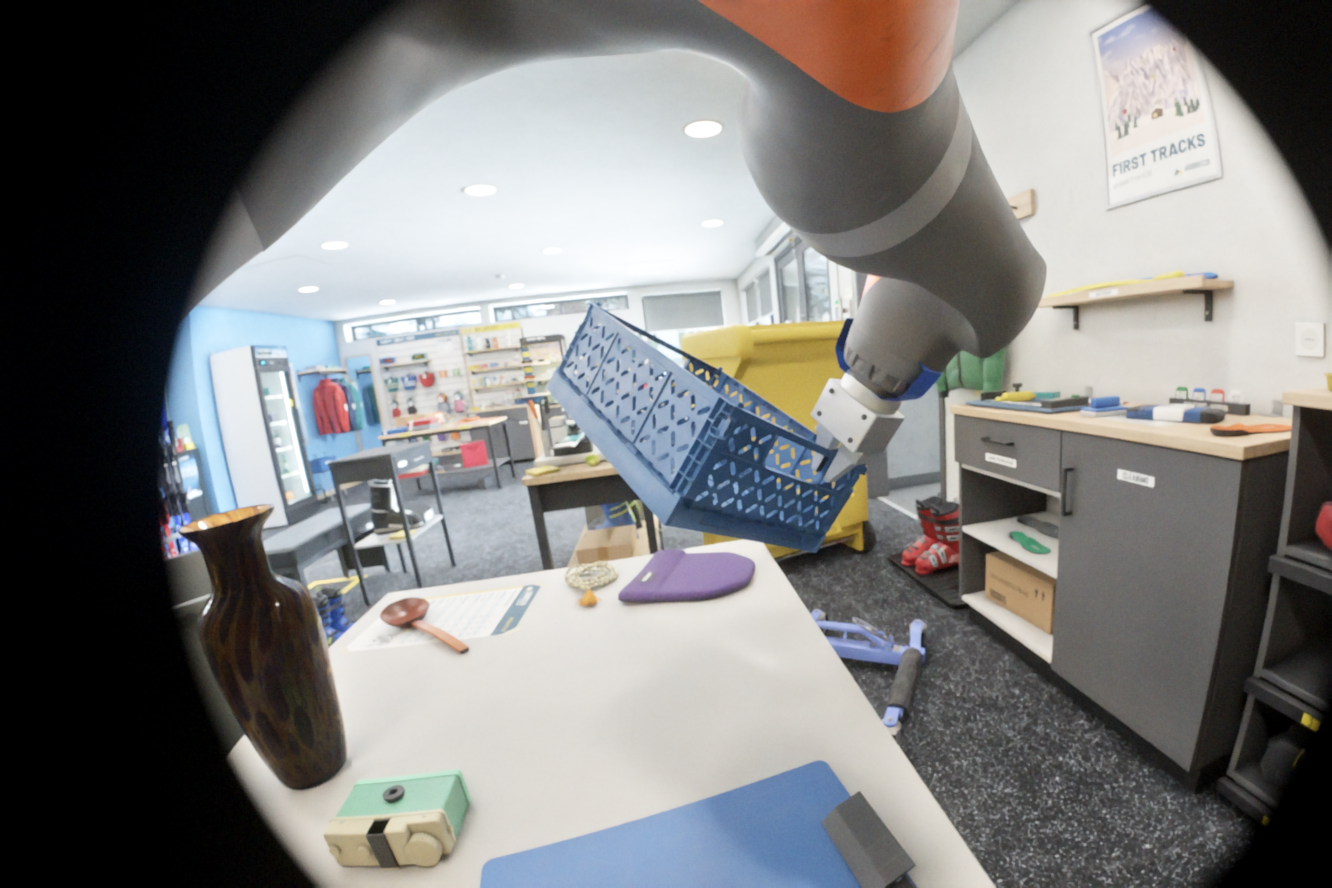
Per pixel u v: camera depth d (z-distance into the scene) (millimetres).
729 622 804
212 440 4574
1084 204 1736
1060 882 1004
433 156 2679
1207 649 1054
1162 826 1080
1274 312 1169
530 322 7865
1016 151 2012
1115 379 1745
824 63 176
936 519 2596
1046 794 1250
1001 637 1962
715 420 466
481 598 975
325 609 2250
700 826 434
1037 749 1410
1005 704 1622
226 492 4740
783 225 4702
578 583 980
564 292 7887
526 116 2436
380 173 2738
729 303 8447
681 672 681
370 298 6128
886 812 434
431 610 934
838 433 552
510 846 421
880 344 488
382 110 124
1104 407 1425
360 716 613
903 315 467
